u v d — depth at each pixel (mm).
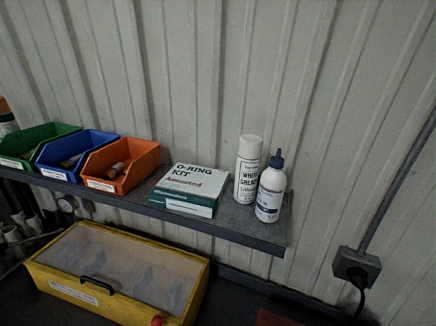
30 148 820
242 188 597
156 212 586
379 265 674
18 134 780
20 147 791
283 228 551
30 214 1015
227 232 531
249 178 578
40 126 837
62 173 658
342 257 697
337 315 834
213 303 880
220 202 625
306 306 869
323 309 845
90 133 837
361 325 815
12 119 771
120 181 689
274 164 496
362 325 813
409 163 539
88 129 829
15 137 773
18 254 1005
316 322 850
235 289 930
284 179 509
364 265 683
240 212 592
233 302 887
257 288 923
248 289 933
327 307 833
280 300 905
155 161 744
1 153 747
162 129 782
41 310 853
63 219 1188
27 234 1096
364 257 694
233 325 822
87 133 829
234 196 633
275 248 501
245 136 563
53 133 883
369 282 704
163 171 757
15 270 984
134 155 814
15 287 924
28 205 999
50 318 831
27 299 885
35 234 1053
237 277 937
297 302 877
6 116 753
